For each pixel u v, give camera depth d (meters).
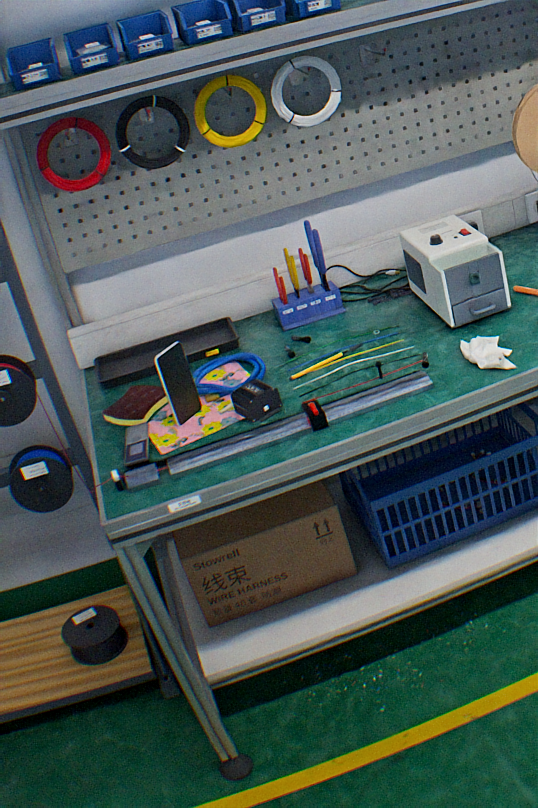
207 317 2.289
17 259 2.151
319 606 2.066
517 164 2.671
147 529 1.620
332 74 2.235
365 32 2.089
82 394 2.286
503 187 2.668
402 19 2.118
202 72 1.957
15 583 2.300
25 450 2.124
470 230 2.222
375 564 2.188
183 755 1.883
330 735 1.922
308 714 1.991
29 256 2.162
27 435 2.243
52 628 2.187
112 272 2.258
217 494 1.665
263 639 1.976
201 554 1.979
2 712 1.895
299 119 2.224
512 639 2.152
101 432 1.894
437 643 2.174
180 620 2.102
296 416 1.843
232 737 1.933
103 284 2.255
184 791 1.776
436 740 1.878
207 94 2.123
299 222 2.439
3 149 2.086
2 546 2.266
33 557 2.310
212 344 2.214
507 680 2.026
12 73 1.836
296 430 1.794
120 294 2.278
